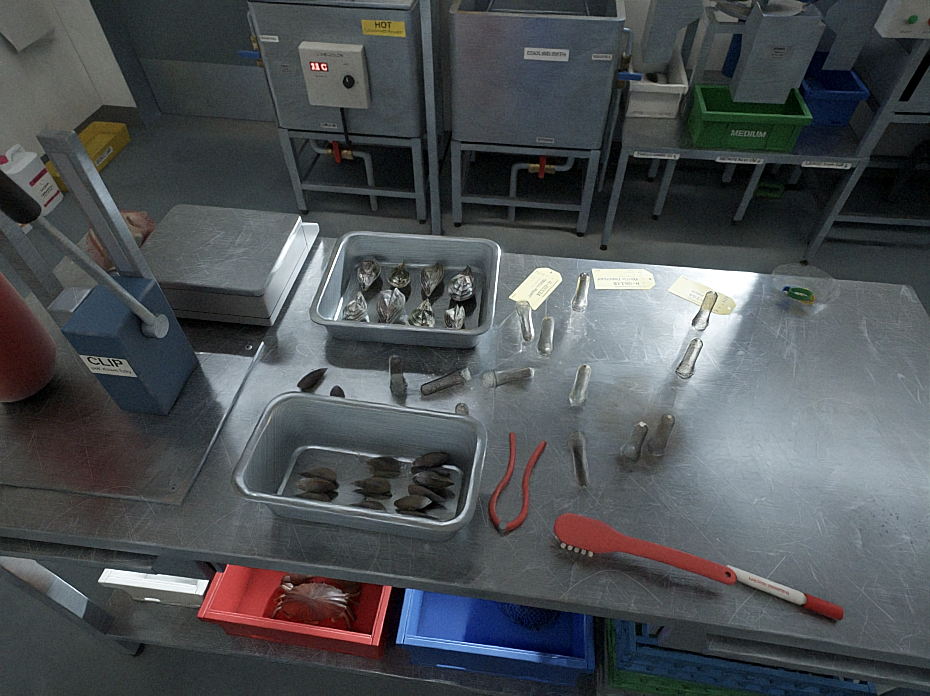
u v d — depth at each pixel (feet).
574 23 6.744
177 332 3.113
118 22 10.226
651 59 7.724
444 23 9.040
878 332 3.526
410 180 9.977
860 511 2.766
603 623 4.236
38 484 2.848
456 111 7.705
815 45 7.130
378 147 10.700
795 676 3.311
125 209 9.417
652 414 3.133
